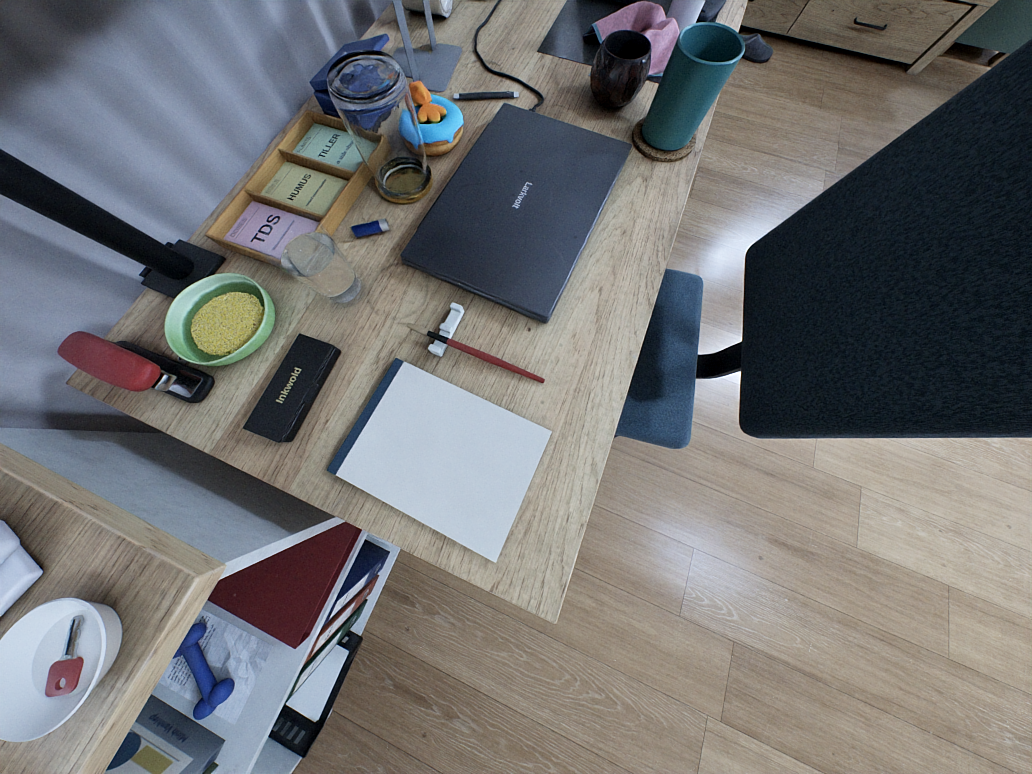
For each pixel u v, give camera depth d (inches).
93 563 8.48
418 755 31.05
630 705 32.09
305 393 11.51
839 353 13.03
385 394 11.92
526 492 11.14
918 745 31.02
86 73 10.86
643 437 22.32
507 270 12.85
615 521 37.21
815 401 13.48
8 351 11.67
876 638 33.64
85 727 7.45
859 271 13.13
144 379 10.24
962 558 35.82
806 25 59.50
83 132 11.10
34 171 9.13
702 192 51.87
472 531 10.49
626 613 34.46
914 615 34.23
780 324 16.35
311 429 11.85
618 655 33.34
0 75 9.31
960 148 10.88
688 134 14.75
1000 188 9.64
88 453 12.08
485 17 19.29
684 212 50.67
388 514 10.96
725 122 56.61
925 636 33.66
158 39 11.94
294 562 19.39
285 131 16.51
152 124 12.71
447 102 15.28
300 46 17.05
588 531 36.91
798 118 56.79
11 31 9.48
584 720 31.76
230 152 15.88
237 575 19.20
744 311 19.40
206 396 12.20
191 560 8.85
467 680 32.80
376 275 13.85
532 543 10.66
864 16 56.05
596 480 11.24
